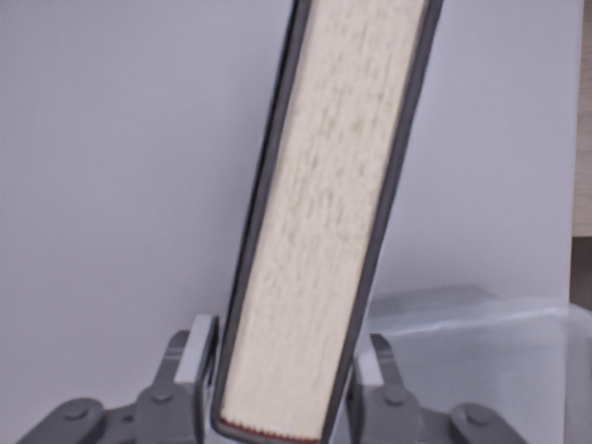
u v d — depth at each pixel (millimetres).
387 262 357
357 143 136
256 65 340
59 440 108
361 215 138
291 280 140
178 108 343
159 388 123
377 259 140
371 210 138
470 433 113
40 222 351
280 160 136
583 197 634
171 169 348
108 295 358
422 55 130
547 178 351
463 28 339
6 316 359
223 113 344
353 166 136
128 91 341
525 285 360
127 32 337
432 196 352
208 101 343
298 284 140
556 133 347
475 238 355
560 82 343
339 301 141
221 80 341
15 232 352
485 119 346
